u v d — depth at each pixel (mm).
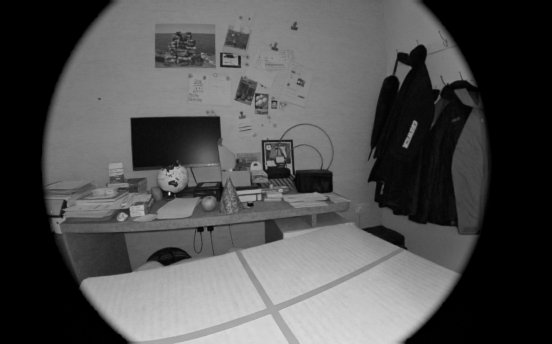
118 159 1255
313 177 1114
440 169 1017
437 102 1129
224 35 1304
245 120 1406
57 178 1163
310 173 1151
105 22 1108
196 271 369
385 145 1320
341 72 1525
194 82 1303
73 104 1138
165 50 1219
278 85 1430
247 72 1363
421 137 1086
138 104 1242
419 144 1084
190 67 1280
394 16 1438
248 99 1396
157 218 823
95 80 1155
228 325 249
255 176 1315
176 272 363
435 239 1250
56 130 1125
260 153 1448
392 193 1256
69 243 726
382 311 256
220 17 1281
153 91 1253
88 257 856
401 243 1396
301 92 1474
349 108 1579
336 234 507
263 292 314
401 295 281
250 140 1436
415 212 1050
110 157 1241
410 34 1327
